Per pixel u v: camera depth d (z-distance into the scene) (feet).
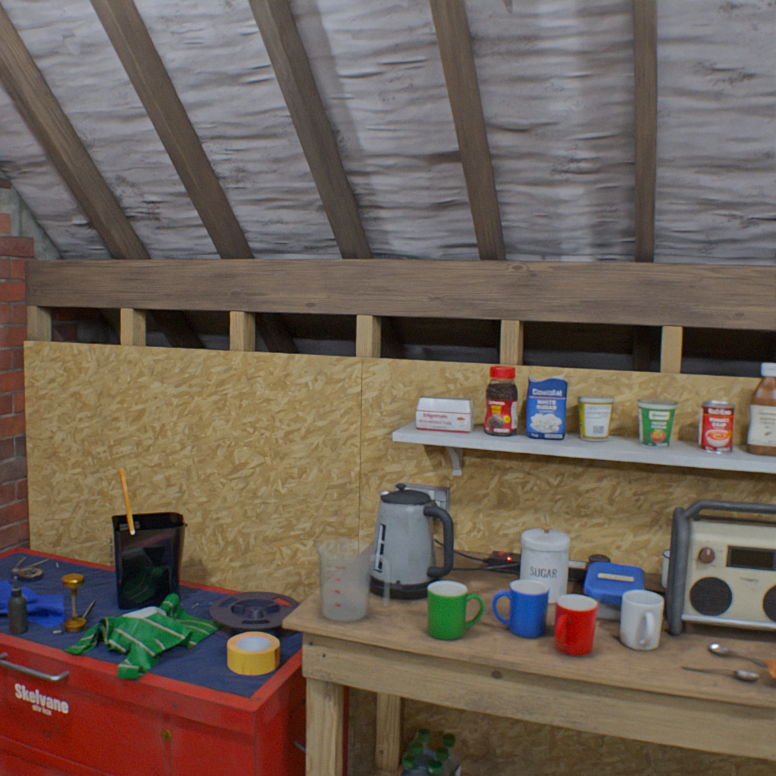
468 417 6.364
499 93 5.933
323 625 5.306
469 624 5.166
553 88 5.746
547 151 6.215
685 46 5.193
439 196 6.906
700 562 5.080
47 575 7.721
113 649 6.174
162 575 7.018
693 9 4.966
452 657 4.940
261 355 7.535
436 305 6.889
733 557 4.997
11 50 6.625
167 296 7.929
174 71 6.607
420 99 6.158
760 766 6.085
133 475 8.224
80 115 7.304
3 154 8.030
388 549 5.830
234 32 6.124
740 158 5.739
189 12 6.078
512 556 6.390
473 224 7.082
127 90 6.899
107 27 6.008
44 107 7.065
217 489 7.843
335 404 7.286
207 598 7.283
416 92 6.116
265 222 7.805
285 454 7.523
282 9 5.697
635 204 6.002
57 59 6.815
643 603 5.101
